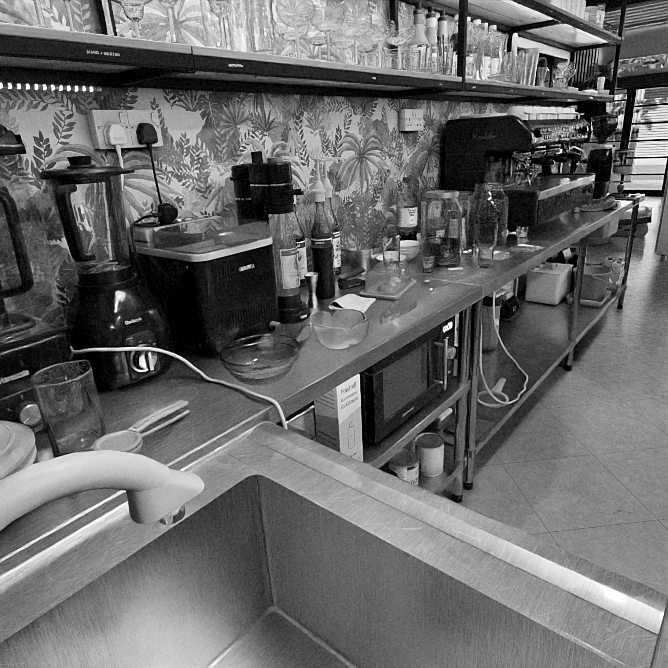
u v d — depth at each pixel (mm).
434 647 632
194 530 709
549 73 3641
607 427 2322
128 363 1032
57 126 1137
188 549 706
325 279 1562
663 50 8831
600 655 477
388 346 1242
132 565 639
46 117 1117
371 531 645
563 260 3688
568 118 2686
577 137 2656
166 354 1061
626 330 3405
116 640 640
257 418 912
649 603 515
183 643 729
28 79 1046
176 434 876
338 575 722
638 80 9149
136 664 670
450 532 633
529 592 546
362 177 2026
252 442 855
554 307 3361
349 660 768
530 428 2351
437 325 1426
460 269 1837
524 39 2935
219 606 773
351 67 1371
